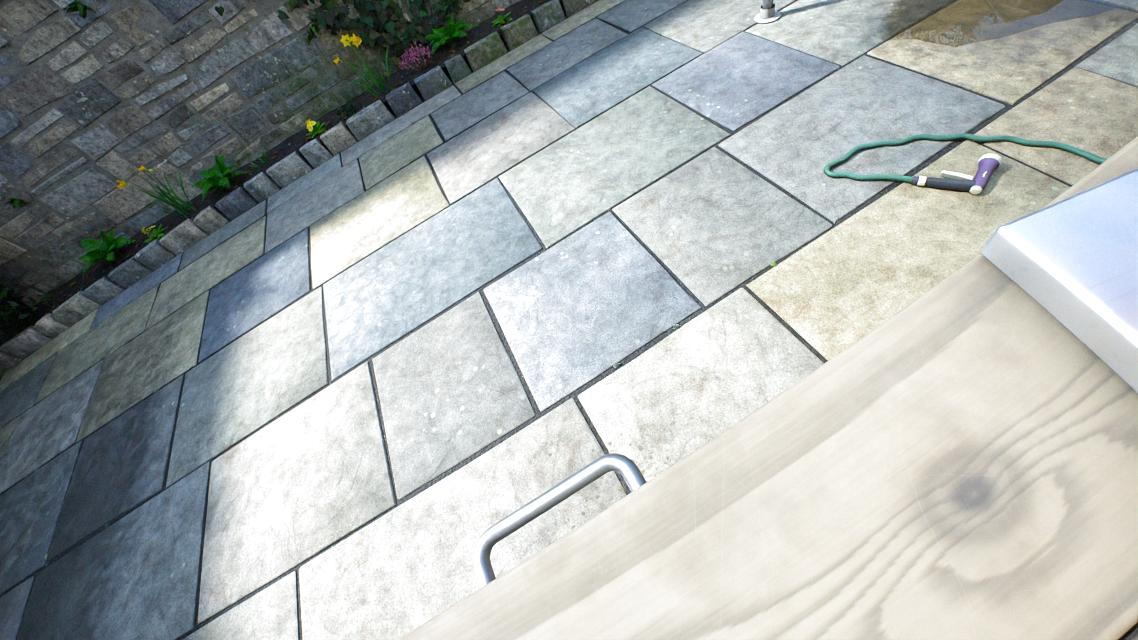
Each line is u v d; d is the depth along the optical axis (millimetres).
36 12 1800
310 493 1198
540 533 945
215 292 2030
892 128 1271
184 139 2419
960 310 148
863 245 1086
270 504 1220
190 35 2129
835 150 1295
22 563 1417
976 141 1143
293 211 2237
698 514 140
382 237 1818
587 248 1393
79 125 2148
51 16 1835
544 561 146
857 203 1164
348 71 2579
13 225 2279
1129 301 116
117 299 2377
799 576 122
